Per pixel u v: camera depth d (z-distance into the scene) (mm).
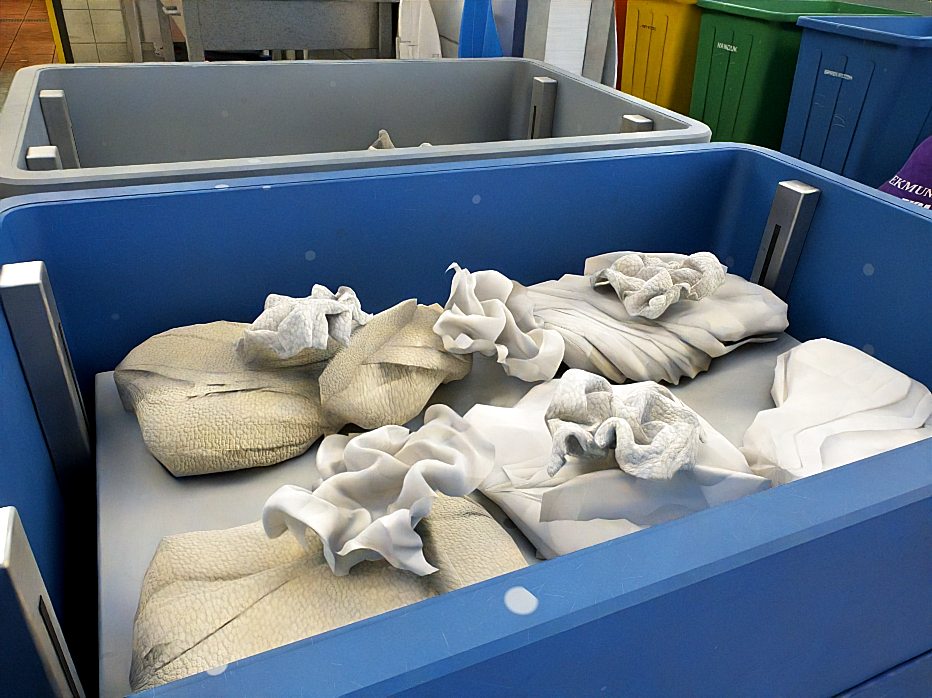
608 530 499
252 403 590
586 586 299
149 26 3367
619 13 3969
